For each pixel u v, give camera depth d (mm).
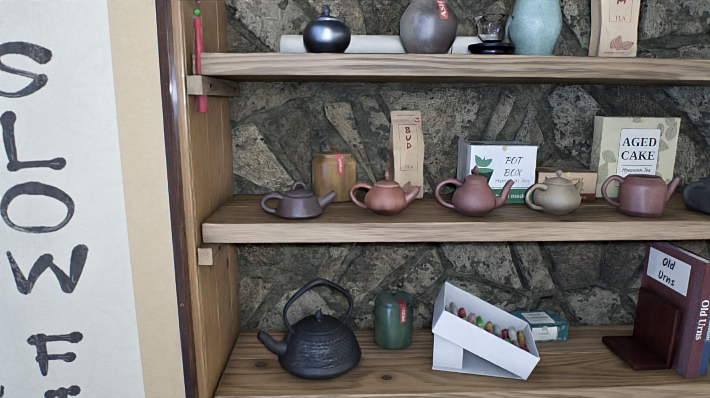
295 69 723
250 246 1061
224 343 941
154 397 790
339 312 1109
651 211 808
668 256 934
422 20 740
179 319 747
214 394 840
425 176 1049
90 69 677
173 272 745
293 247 1067
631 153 972
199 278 772
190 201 732
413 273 1081
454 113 1011
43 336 761
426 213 843
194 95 744
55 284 743
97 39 669
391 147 967
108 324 760
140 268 742
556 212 826
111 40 670
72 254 734
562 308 1136
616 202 849
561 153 1052
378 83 1003
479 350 889
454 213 844
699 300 850
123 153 704
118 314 757
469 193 803
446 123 1014
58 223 723
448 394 847
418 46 760
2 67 672
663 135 966
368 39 891
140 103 689
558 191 815
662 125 962
